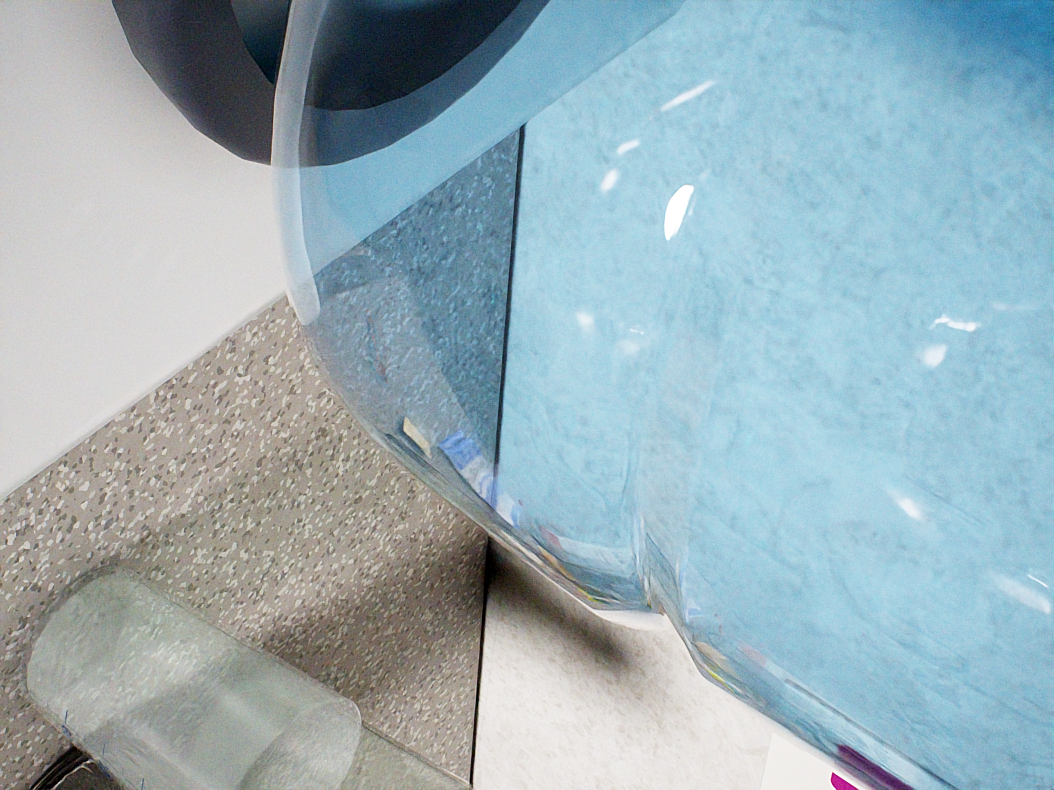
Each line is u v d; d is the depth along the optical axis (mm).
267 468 879
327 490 924
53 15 520
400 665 1059
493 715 1165
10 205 541
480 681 1156
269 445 872
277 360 847
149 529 835
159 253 596
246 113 557
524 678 1129
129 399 621
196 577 878
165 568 857
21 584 789
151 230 588
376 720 1068
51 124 538
